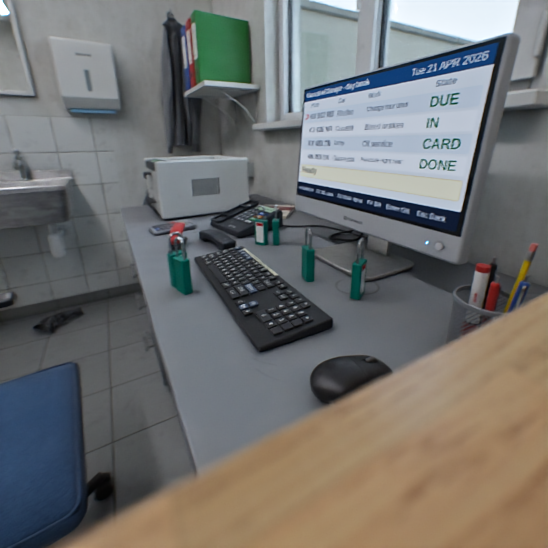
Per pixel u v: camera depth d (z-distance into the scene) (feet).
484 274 1.334
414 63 1.891
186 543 0.212
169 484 3.177
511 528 0.219
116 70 6.048
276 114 5.323
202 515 0.227
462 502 0.234
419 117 1.888
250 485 0.246
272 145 5.228
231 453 1.009
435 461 0.264
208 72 5.067
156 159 4.531
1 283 6.020
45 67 5.526
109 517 2.908
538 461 0.264
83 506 1.720
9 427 2.137
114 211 6.682
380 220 2.229
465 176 1.674
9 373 4.754
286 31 4.864
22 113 5.532
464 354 0.395
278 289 2.013
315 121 2.800
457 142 1.698
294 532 0.217
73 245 6.460
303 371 1.373
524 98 1.890
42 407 2.286
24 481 1.792
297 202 3.171
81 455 1.980
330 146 2.644
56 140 5.867
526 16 2.140
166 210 4.010
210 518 0.225
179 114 6.319
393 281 2.244
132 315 6.337
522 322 0.463
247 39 5.265
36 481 1.791
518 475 0.253
